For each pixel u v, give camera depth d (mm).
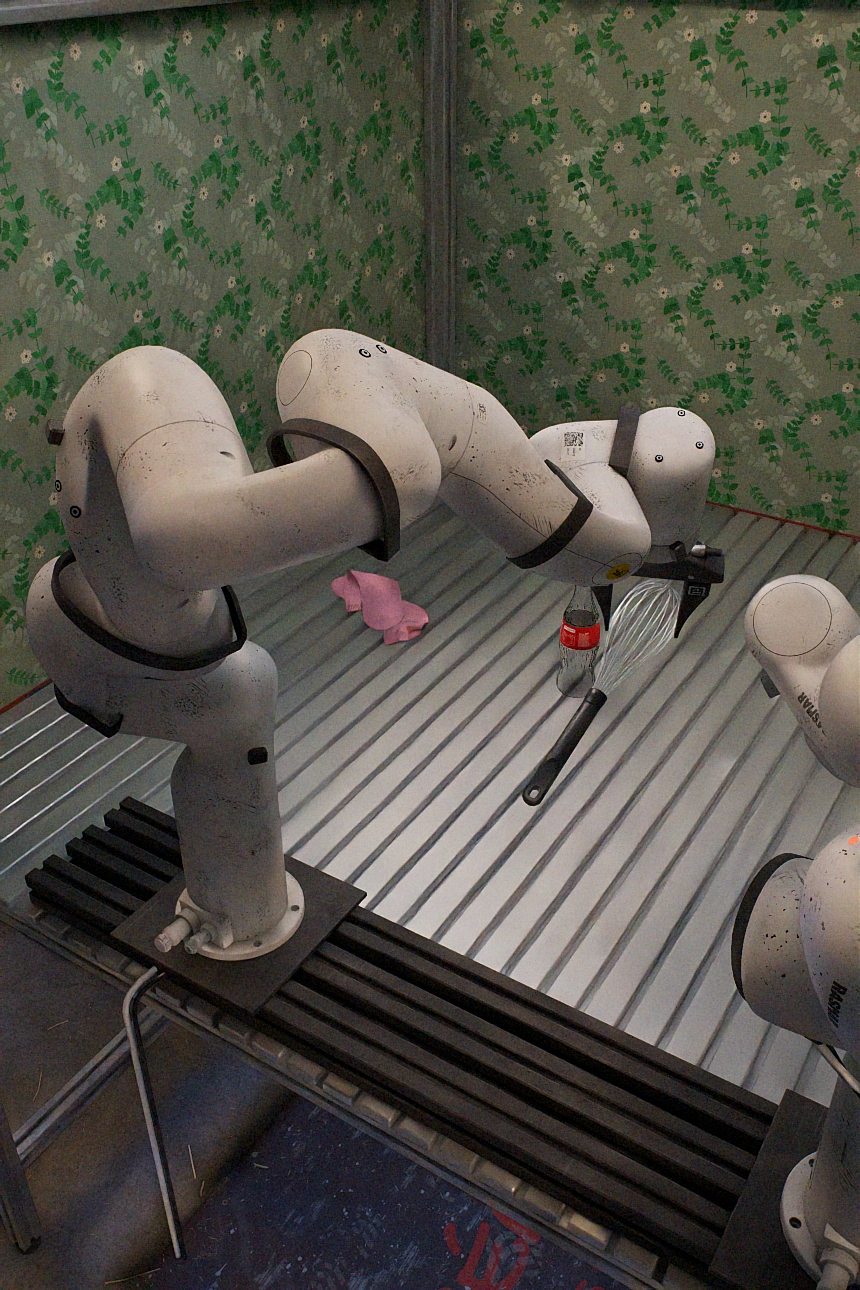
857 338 1754
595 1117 953
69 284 1411
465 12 1854
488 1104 969
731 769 1399
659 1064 998
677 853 1279
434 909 1208
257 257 1683
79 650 885
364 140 1816
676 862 1281
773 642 814
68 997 2256
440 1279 1784
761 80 1664
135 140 1434
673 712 1497
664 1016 1089
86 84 1350
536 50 1820
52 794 1371
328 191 1777
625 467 922
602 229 1895
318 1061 1042
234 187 1603
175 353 759
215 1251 1825
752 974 633
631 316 1936
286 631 1674
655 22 1706
